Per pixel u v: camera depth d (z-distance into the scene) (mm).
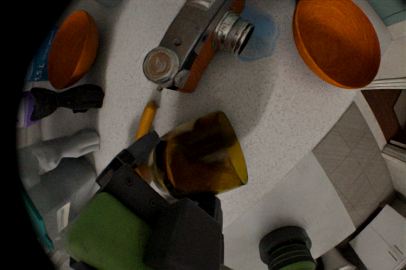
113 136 183
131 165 77
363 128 1112
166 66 94
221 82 171
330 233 448
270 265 346
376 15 135
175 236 51
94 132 175
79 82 157
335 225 437
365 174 1240
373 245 1061
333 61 156
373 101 1047
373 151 1176
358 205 1347
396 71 467
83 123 175
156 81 96
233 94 175
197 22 91
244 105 178
